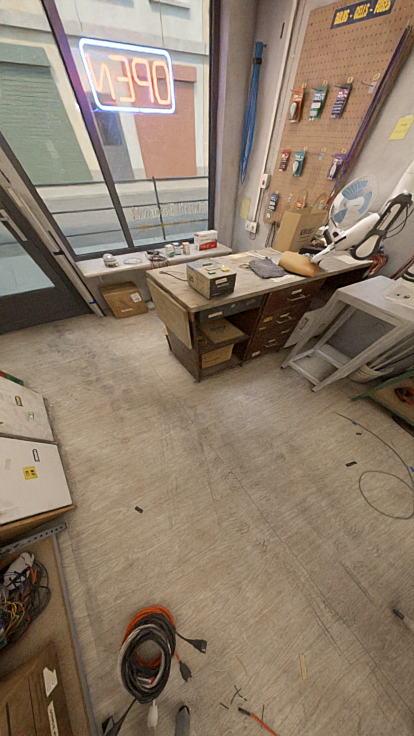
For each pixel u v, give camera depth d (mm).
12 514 784
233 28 1177
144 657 820
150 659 818
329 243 990
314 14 1000
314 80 1122
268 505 1162
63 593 858
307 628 875
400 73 914
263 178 1627
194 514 1129
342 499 1187
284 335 1637
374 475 1274
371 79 973
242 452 1353
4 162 1217
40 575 872
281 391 1678
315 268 1112
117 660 815
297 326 1599
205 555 1021
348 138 1141
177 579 965
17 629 786
